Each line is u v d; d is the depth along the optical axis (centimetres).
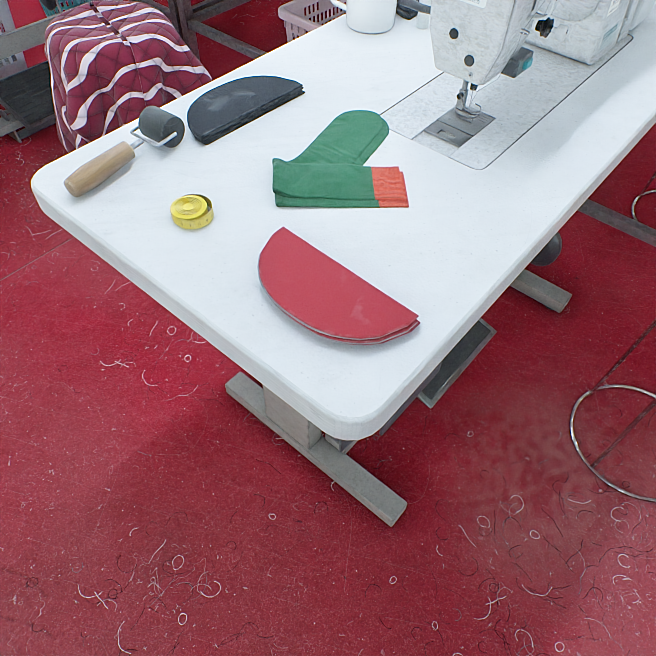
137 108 160.2
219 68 239.2
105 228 64.8
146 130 73.0
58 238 172.9
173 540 117.3
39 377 141.6
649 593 112.4
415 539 118.2
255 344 54.8
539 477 127.3
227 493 123.7
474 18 65.9
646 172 198.9
